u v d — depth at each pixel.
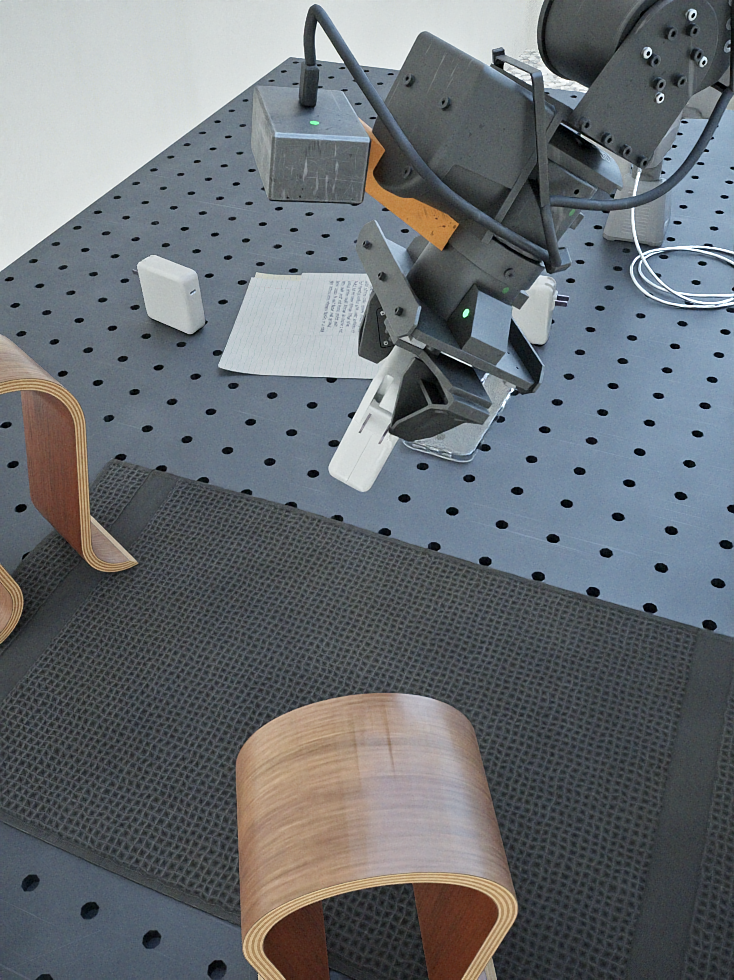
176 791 0.712
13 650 0.814
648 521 0.907
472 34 3.516
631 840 0.673
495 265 0.491
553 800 0.697
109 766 0.729
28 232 1.675
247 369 1.106
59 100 1.660
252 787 0.472
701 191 1.404
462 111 0.418
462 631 0.814
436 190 0.433
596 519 0.912
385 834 0.425
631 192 1.260
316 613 0.833
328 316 1.184
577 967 0.611
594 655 0.791
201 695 0.774
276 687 0.777
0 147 1.564
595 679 0.774
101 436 1.027
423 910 0.577
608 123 0.449
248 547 0.895
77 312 1.212
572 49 0.462
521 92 0.425
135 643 0.815
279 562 0.879
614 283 1.224
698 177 1.441
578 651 0.795
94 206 1.430
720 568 0.861
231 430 1.028
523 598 0.839
